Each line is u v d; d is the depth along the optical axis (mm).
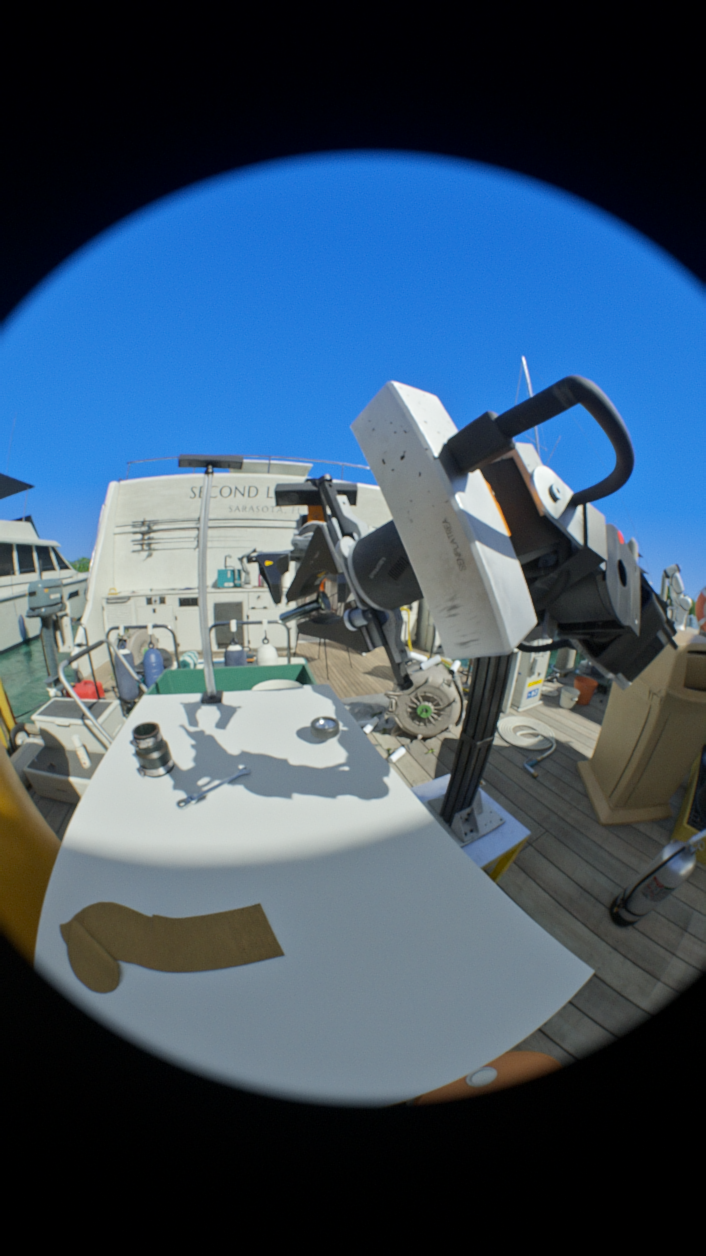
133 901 115
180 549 3264
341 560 178
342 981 100
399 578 154
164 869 179
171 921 115
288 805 346
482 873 230
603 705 2198
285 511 3765
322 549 202
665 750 710
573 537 100
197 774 369
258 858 243
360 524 187
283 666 1458
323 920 173
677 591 1461
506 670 541
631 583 124
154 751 332
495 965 102
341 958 128
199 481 3157
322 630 231
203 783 353
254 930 143
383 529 157
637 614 126
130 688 1474
